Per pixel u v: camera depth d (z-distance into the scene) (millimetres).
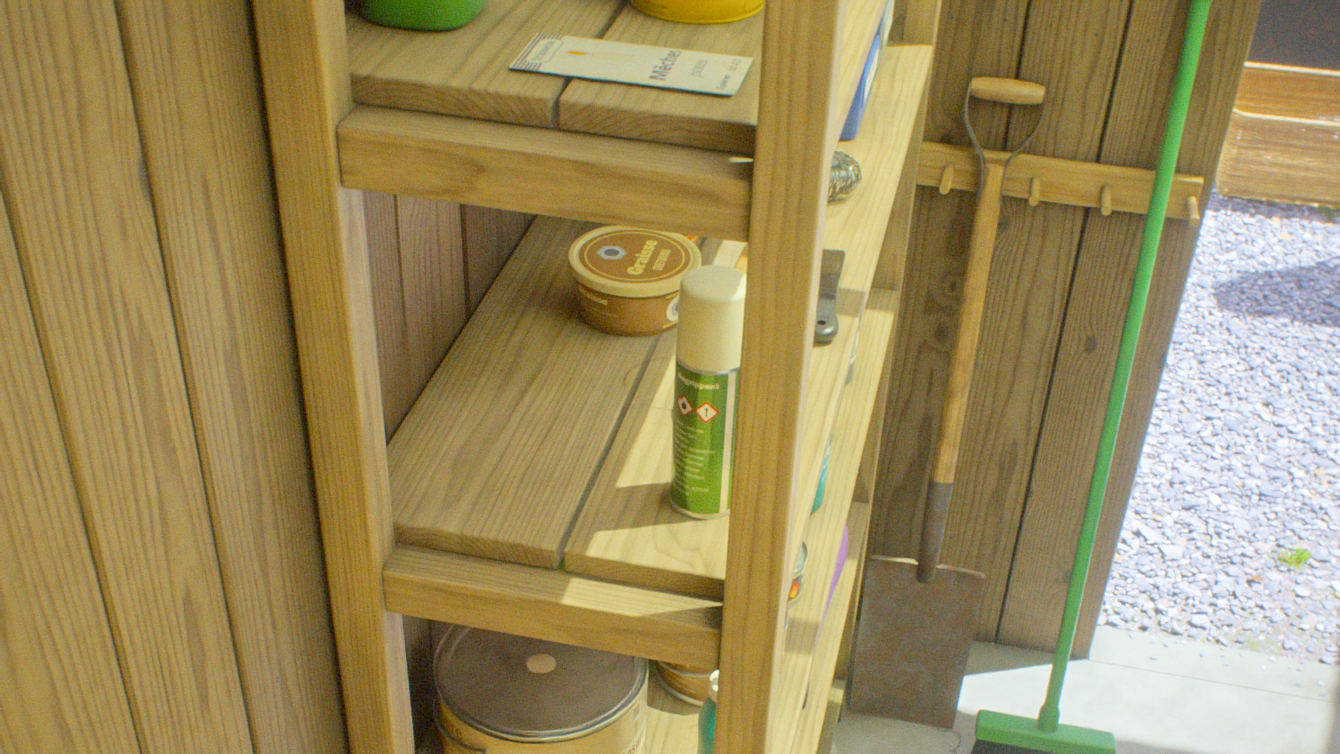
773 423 996
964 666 2619
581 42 999
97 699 875
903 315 2496
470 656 1415
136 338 853
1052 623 2796
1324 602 2980
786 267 929
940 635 2612
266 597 1078
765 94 868
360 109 968
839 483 1812
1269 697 2768
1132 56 2179
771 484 1025
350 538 1135
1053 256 2380
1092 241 2353
